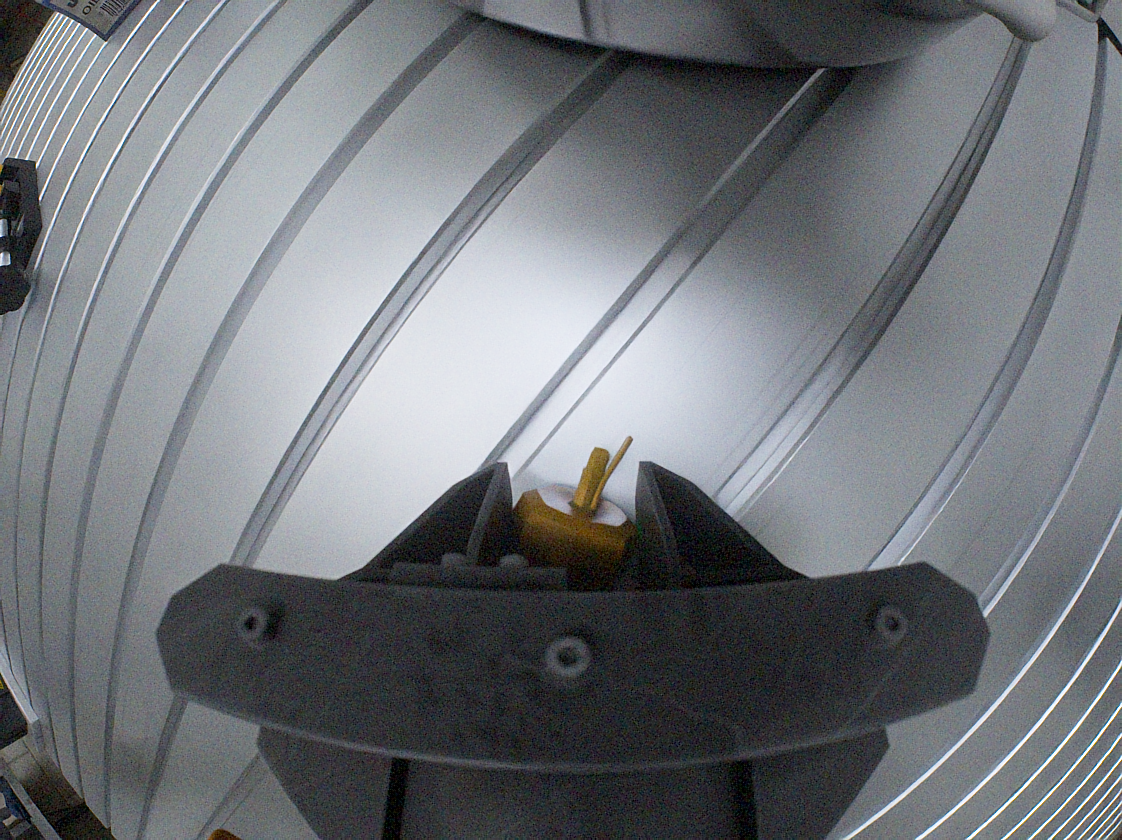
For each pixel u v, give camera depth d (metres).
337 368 0.145
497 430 0.139
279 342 0.147
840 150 0.118
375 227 0.139
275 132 0.142
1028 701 0.119
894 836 0.131
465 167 0.134
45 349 0.174
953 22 0.063
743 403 0.129
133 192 0.155
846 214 0.120
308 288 0.144
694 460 0.132
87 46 0.164
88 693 0.201
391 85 0.135
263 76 0.141
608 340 0.145
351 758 0.062
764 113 0.121
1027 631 0.118
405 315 0.152
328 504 0.149
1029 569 0.117
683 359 0.131
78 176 0.163
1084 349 0.107
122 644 0.191
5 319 0.187
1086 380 0.108
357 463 0.146
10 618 0.228
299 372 0.146
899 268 0.130
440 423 0.141
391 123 0.136
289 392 0.148
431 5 0.130
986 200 0.111
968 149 0.119
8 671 0.250
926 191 0.115
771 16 0.075
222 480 0.155
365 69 0.135
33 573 0.200
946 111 0.109
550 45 0.127
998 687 0.121
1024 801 0.118
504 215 0.134
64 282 0.168
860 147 0.117
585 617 0.051
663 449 0.133
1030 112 0.100
